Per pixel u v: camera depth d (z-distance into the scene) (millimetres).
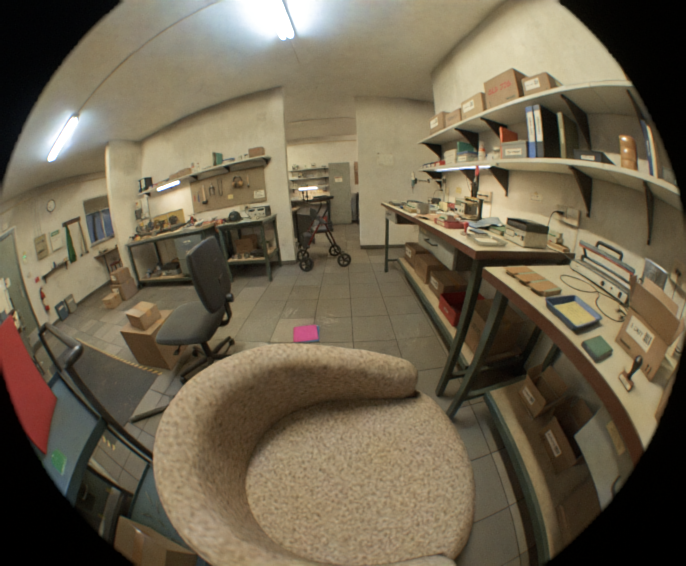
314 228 2901
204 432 322
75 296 1968
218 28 671
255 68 1519
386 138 2970
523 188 974
